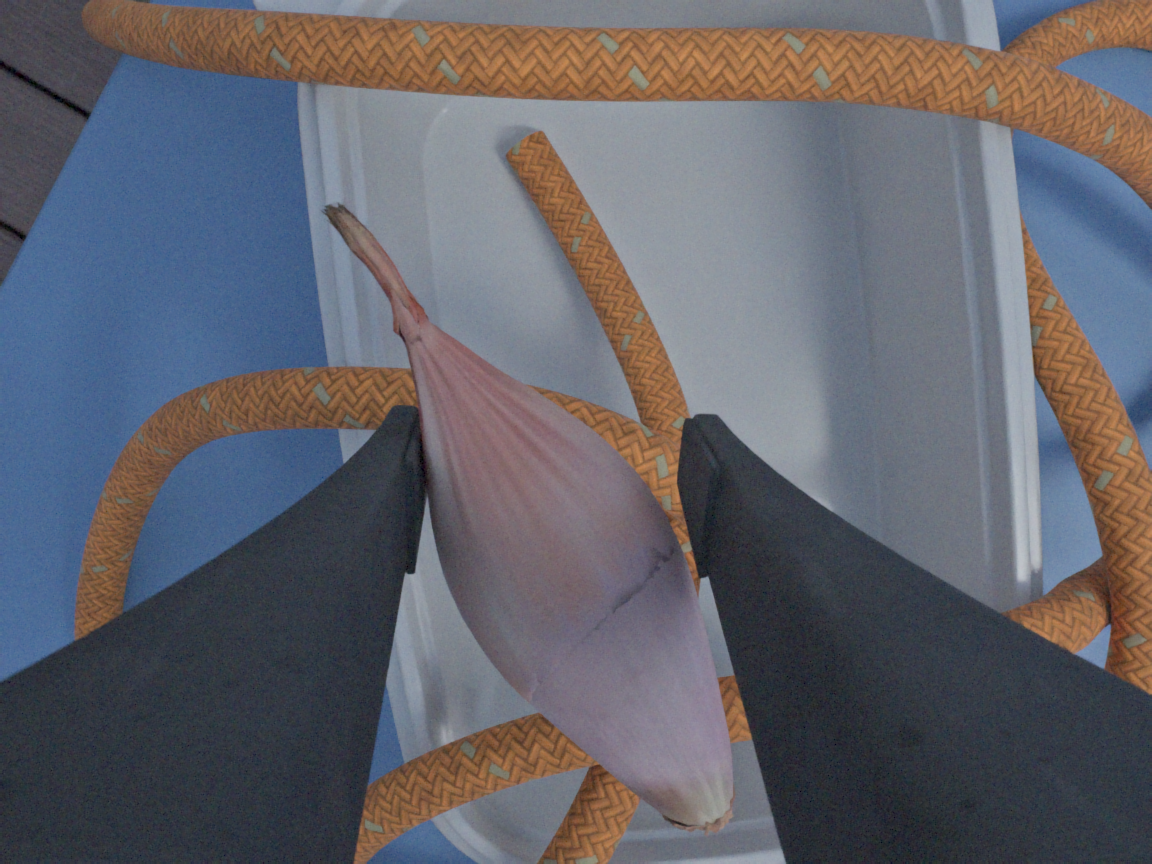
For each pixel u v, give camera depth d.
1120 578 0.165
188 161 0.230
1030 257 0.180
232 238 0.232
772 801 0.078
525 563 0.098
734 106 0.227
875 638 0.066
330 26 0.148
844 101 0.150
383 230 0.183
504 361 0.235
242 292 0.234
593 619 0.099
